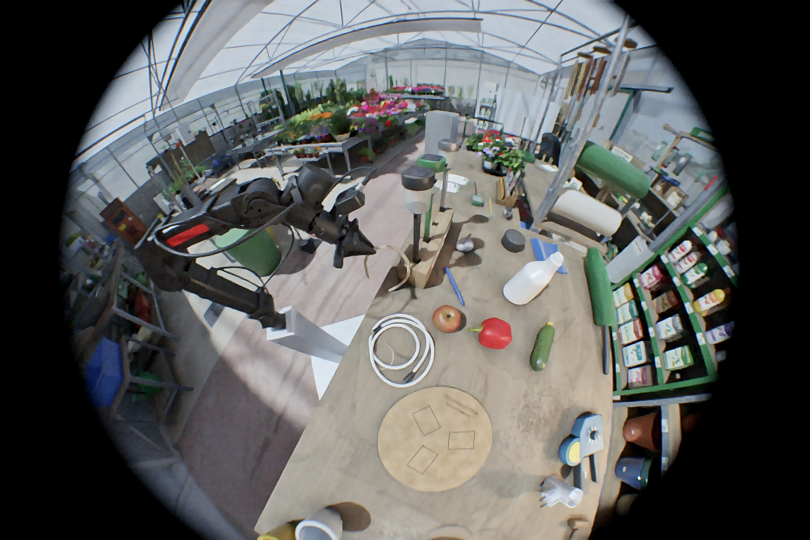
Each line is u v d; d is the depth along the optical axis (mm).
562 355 351
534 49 2210
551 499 107
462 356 389
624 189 361
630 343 789
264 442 699
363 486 207
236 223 216
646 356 530
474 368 369
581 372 309
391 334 432
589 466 142
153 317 939
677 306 424
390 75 6351
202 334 1139
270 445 694
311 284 1503
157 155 2106
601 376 283
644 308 657
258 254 1359
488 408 307
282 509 139
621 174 329
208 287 249
